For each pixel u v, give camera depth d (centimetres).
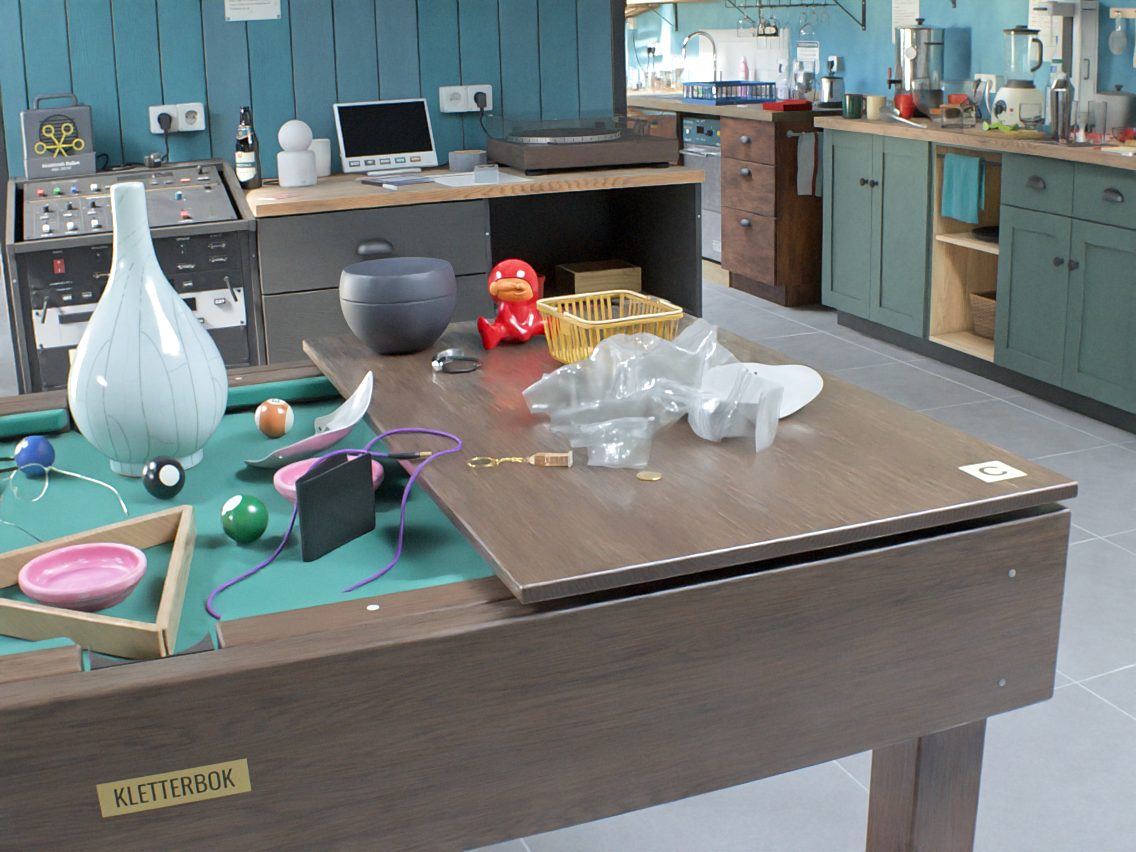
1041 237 443.9
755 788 232.1
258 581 128.7
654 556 114.2
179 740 101.7
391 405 162.3
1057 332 441.7
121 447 155.8
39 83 331.4
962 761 139.7
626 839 218.3
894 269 529.6
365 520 140.0
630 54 875.6
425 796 111.1
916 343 532.9
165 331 155.3
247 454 168.2
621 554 114.8
